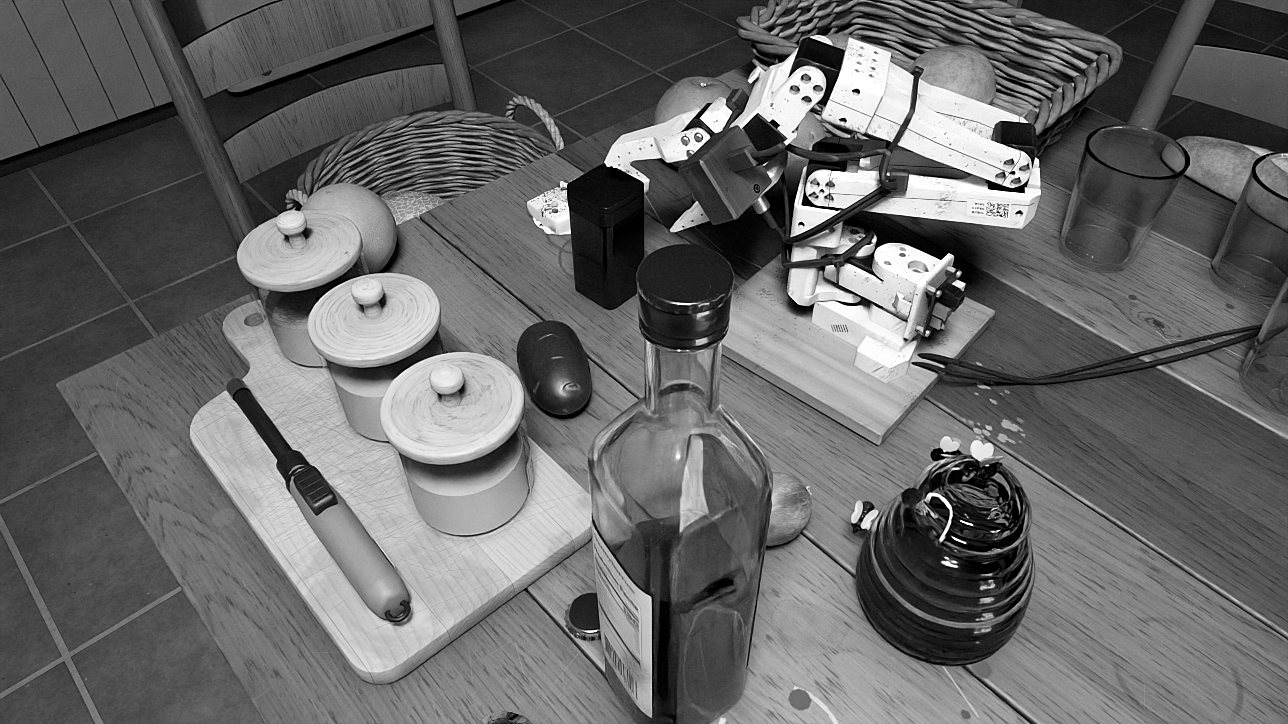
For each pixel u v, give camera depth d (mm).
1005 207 575
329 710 500
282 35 1144
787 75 598
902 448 630
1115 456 626
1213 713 500
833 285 679
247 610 543
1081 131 917
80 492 1543
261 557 568
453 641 529
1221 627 536
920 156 610
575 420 647
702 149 553
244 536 579
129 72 2203
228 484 587
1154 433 640
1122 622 538
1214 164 830
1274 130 2353
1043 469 618
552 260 772
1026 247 786
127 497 600
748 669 517
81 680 1312
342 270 609
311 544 556
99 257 1982
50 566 1442
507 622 537
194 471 615
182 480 610
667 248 315
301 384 649
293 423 624
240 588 553
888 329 661
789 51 851
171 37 1035
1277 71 1040
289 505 576
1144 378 677
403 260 772
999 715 499
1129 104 2442
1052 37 895
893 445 632
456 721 496
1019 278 757
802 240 623
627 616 413
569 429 642
